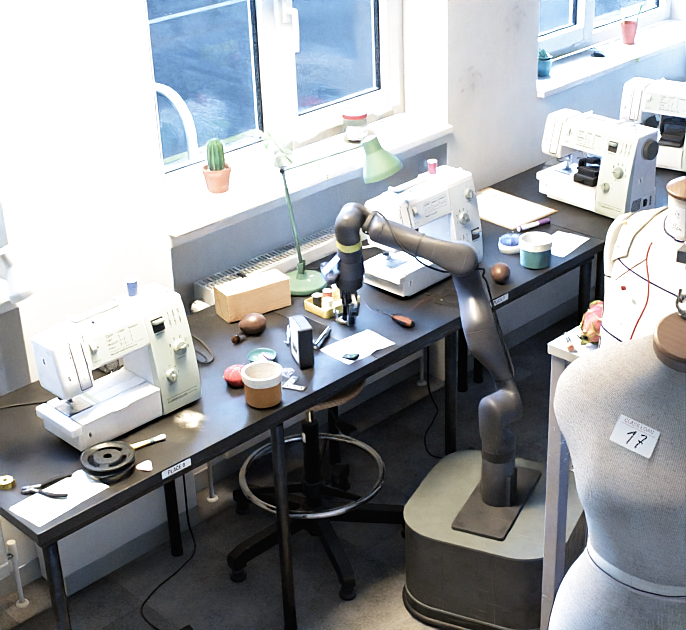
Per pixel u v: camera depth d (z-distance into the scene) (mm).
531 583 3347
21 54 3092
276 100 4001
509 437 3436
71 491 2881
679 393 1799
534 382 4737
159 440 3059
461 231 3808
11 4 3033
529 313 5019
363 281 3838
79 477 2931
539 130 4703
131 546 3839
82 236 3380
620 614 1944
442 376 4770
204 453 3032
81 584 3740
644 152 4082
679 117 4576
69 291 3403
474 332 3364
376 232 3362
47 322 3382
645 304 2280
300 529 3831
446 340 3659
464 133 4396
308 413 3701
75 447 3014
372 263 3742
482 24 4291
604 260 2464
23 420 3179
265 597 3679
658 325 1813
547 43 4874
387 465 4274
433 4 4179
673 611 1905
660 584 1897
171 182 3798
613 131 4122
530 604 3378
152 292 3150
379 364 3406
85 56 3222
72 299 3418
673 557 1854
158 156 3481
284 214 4090
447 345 3663
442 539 3398
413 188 3729
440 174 3821
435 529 3439
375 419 4544
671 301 2239
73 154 3284
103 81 3283
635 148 4062
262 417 3145
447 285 3789
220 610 3635
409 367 4791
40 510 2818
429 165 3808
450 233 3805
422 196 3687
